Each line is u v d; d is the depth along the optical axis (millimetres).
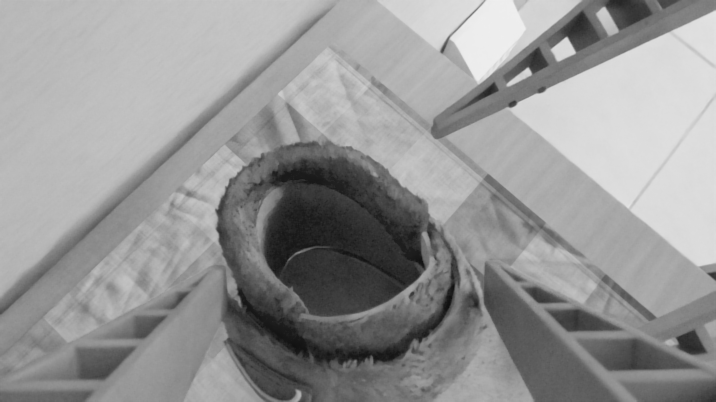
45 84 297
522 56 160
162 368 99
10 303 445
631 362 96
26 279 440
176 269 435
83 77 315
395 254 190
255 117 472
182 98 425
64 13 277
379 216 163
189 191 452
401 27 507
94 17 293
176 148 488
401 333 128
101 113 364
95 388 79
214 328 135
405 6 716
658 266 466
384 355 133
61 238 441
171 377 103
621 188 1456
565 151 1472
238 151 464
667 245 472
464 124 170
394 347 133
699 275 467
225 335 425
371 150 473
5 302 439
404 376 129
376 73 493
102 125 373
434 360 132
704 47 1590
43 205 379
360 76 490
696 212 1455
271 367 141
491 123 489
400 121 482
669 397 80
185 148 462
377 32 504
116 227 441
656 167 1480
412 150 475
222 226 152
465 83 497
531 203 473
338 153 164
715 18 1619
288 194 177
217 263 438
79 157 376
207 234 444
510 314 124
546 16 1576
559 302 116
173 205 448
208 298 130
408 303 121
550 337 99
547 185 478
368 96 485
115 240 438
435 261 136
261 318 154
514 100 168
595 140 1487
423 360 130
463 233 460
